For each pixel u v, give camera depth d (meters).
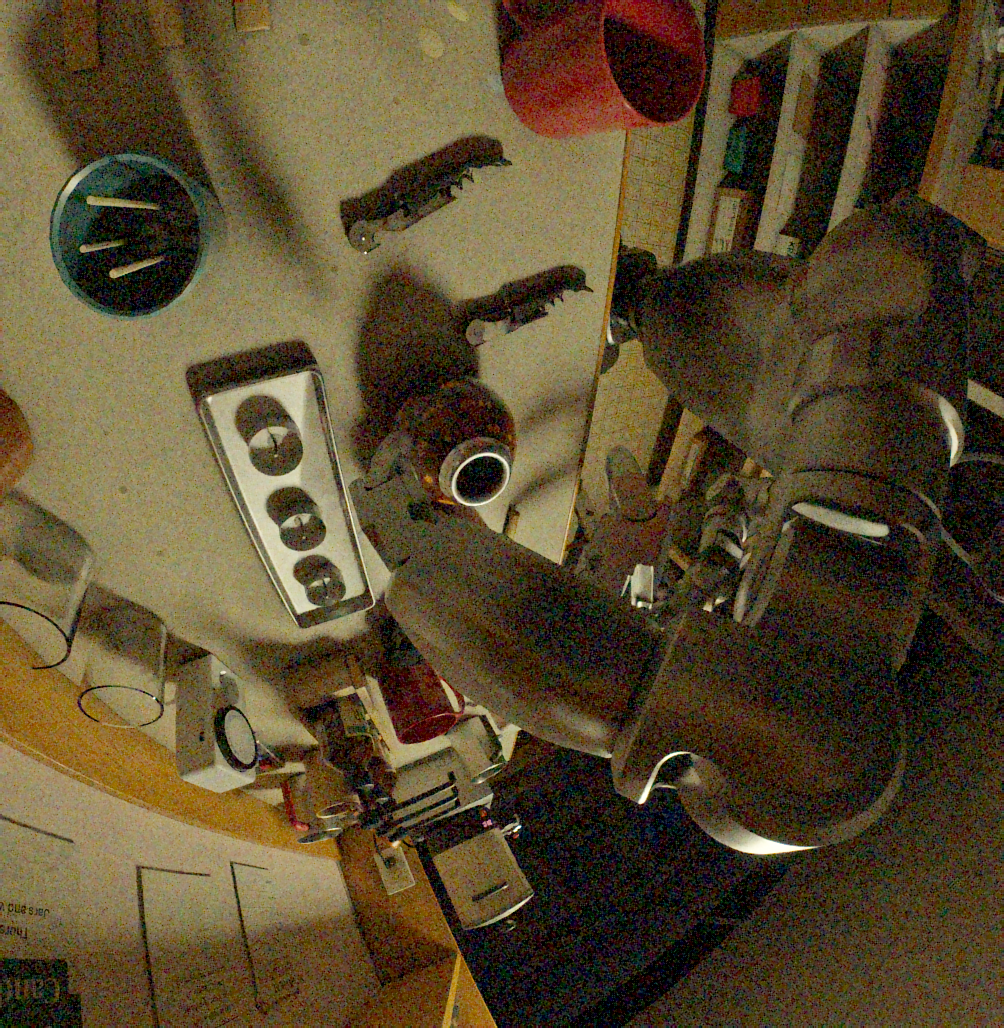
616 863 3.225
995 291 2.165
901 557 0.080
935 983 0.345
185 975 0.207
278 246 0.193
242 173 0.160
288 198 0.180
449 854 0.678
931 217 0.103
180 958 0.217
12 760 0.173
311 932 0.505
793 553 0.094
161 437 0.218
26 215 0.110
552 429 0.384
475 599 0.102
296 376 0.242
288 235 0.192
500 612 0.098
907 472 0.078
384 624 0.439
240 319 0.207
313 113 0.157
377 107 0.168
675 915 2.048
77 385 0.171
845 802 0.052
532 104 0.180
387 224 0.203
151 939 0.202
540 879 3.147
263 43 0.122
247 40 0.118
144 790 0.307
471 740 0.698
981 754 0.936
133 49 0.094
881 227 0.094
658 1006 1.089
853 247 0.104
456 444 0.242
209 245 0.120
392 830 0.373
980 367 2.538
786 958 0.891
